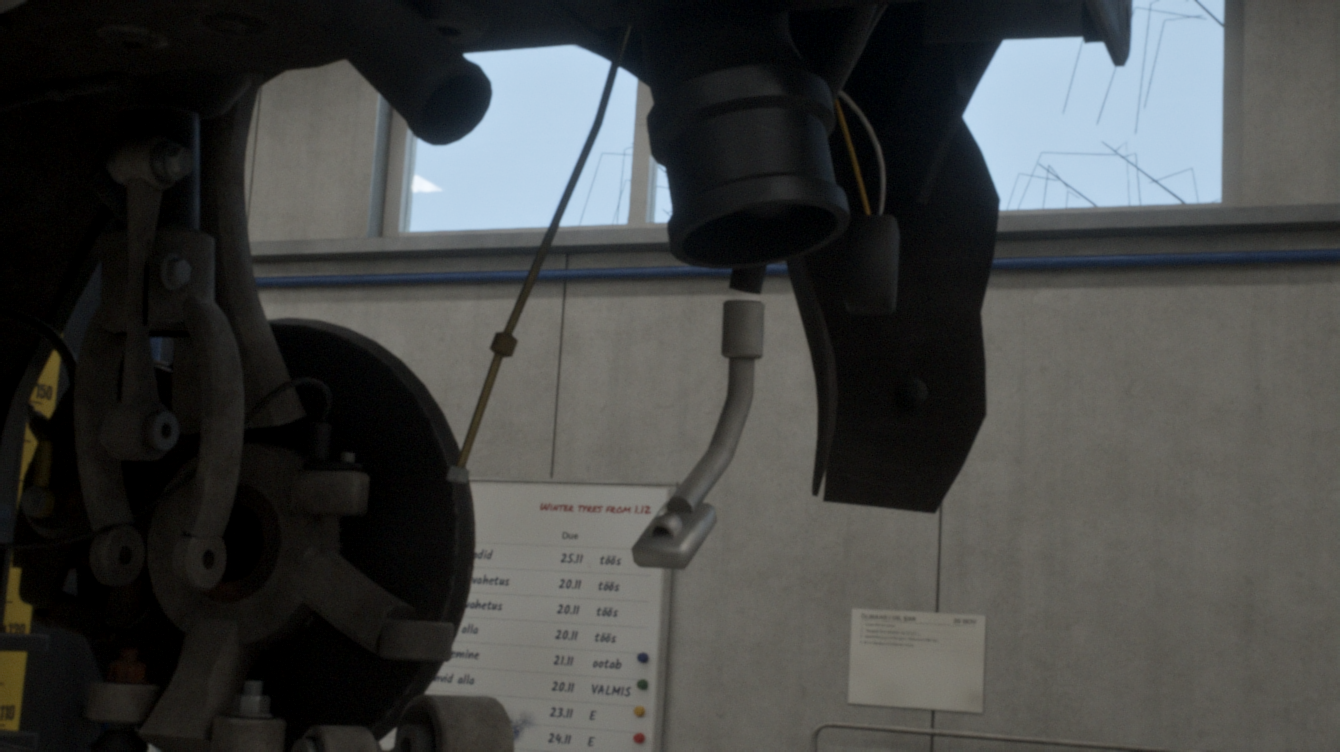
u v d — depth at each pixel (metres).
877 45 1.284
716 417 4.851
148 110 1.152
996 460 4.538
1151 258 4.421
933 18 0.953
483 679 4.976
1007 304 4.593
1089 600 4.393
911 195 1.247
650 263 5.003
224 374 1.138
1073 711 4.365
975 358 1.226
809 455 4.732
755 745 4.659
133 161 1.090
